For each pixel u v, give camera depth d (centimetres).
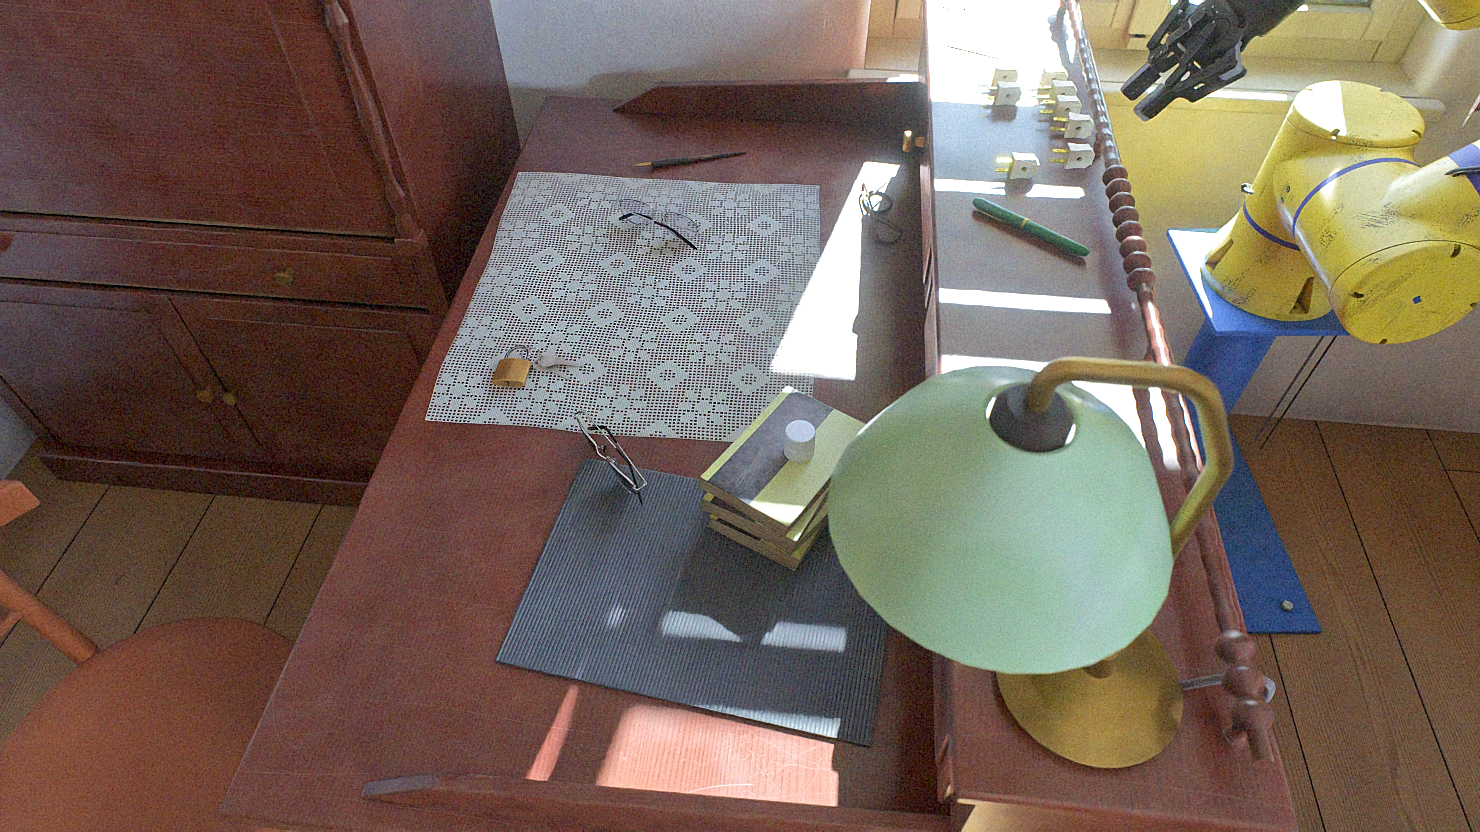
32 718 118.2
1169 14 99.8
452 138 145.0
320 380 166.6
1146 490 46.9
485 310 122.6
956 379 50.7
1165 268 182.6
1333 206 116.2
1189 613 69.6
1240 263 137.1
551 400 112.2
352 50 114.9
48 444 192.5
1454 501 194.6
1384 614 177.7
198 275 149.8
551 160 144.8
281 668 122.2
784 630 91.9
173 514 194.2
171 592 182.1
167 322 160.0
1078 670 63.6
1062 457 44.6
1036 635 45.5
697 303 123.4
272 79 120.8
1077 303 91.7
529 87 168.2
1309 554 186.4
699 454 106.8
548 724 86.3
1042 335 88.9
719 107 151.1
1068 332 89.1
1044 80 116.5
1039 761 62.5
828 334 119.5
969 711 64.8
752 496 93.8
